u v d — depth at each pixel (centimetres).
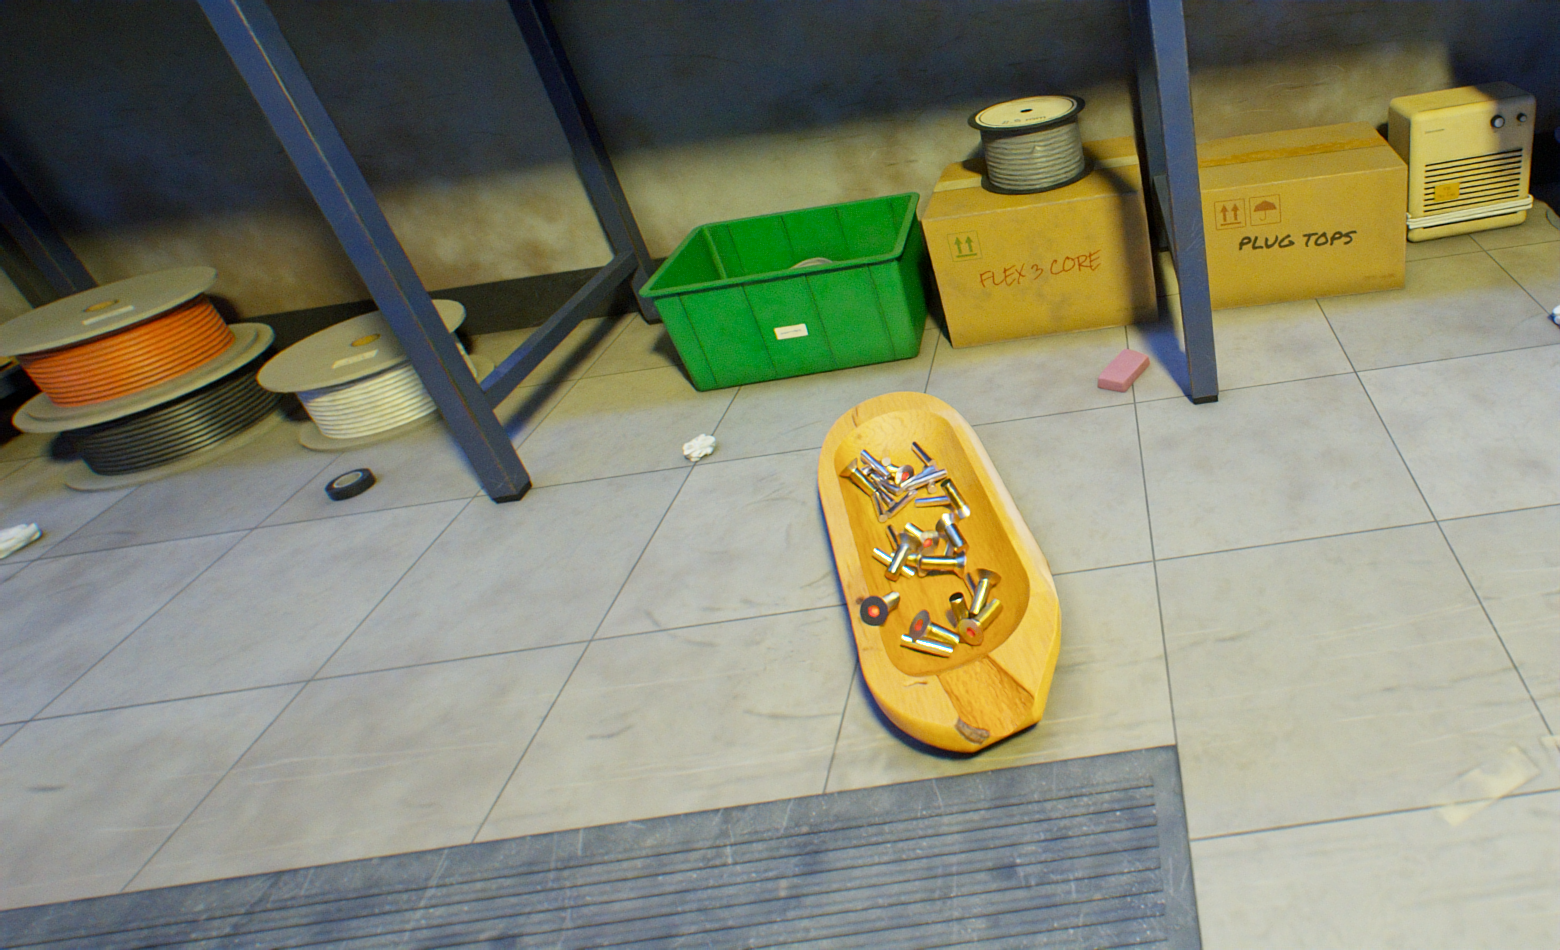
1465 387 126.4
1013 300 151.2
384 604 115.0
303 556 126.2
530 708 96.9
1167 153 112.5
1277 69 170.4
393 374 152.1
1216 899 71.0
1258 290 153.5
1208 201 145.7
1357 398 127.4
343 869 82.6
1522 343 134.3
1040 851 75.7
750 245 168.6
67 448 164.7
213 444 156.3
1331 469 114.6
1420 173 160.8
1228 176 149.1
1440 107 157.2
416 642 108.1
